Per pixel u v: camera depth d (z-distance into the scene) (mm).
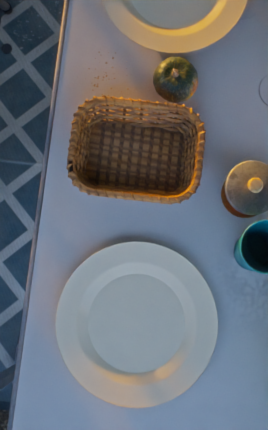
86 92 988
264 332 939
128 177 963
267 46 1000
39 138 1706
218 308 944
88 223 960
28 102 1719
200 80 992
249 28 1004
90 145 971
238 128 982
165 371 920
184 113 921
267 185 894
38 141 1705
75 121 913
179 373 914
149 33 985
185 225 960
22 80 1728
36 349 934
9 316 1640
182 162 965
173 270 935
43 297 944
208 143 978
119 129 974
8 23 1750
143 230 959
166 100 968
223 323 941
